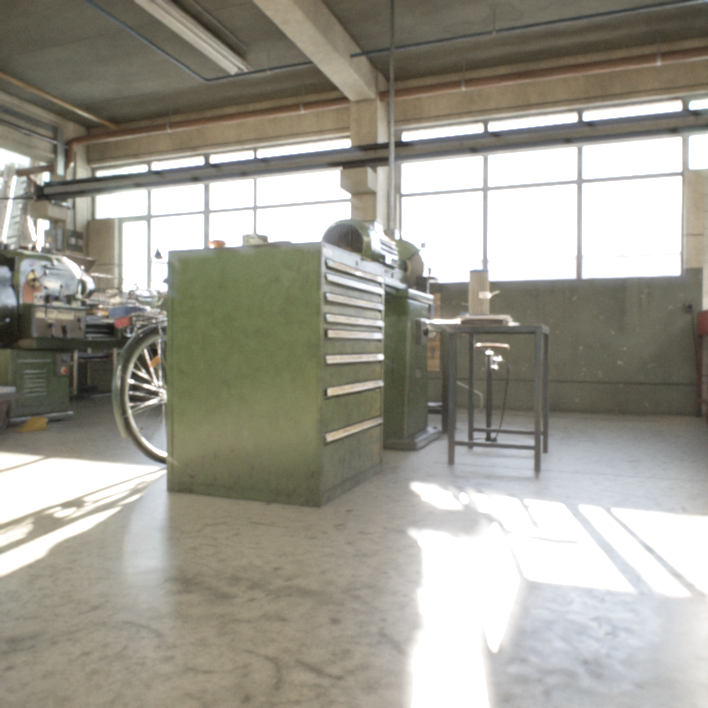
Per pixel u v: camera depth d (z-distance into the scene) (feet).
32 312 15.102
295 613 4.626
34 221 25.892
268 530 6.709
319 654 4.010
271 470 7.890
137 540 6.323
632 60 17.633
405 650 4.070
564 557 5.892
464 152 18.648
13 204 26.745
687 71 18.123
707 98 18.200
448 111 20.646
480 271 10.648
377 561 5.764
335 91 22.069
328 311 7.866
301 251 7.711
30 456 10.983
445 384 14.283
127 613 4.595
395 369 12.245
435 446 12.432
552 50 18.922
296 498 7.772
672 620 4.523
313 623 4.461
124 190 22.969
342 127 21.989
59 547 6.075
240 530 6.701
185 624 4.425
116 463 10.414
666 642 4.182
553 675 3.760
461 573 5.467
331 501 7.984
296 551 6.029
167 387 8.441
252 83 21.503
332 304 8.073
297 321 7.740
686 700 3.485
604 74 18.928
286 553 5.969
